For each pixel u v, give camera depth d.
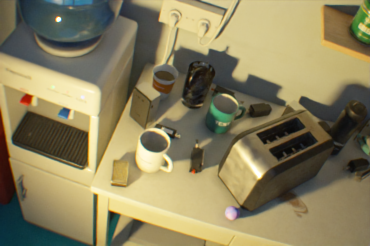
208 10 1.167
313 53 1.261
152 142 1.102
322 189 1.220
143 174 1.069
